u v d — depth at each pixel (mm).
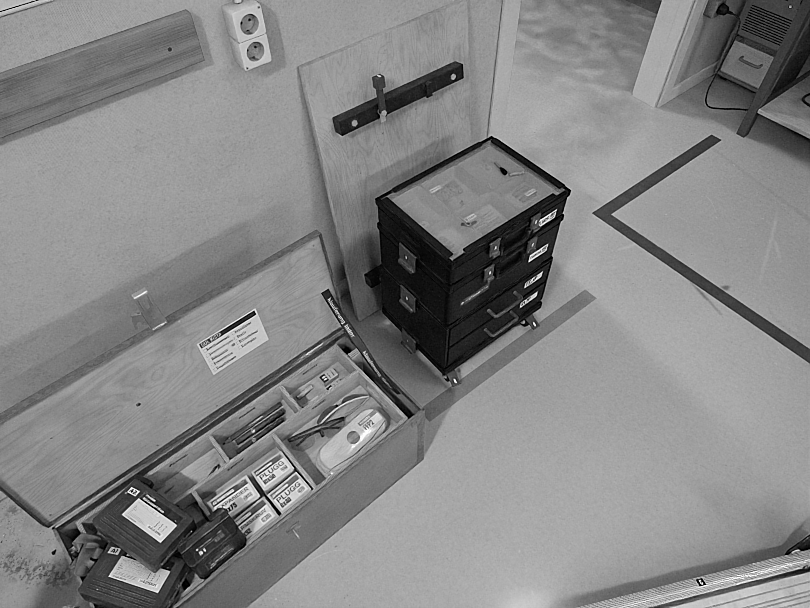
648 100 2641
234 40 1200
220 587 1254
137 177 1277
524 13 3178
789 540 1499
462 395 1769
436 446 1672
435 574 1465
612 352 1853
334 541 1518
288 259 1339
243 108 1335
